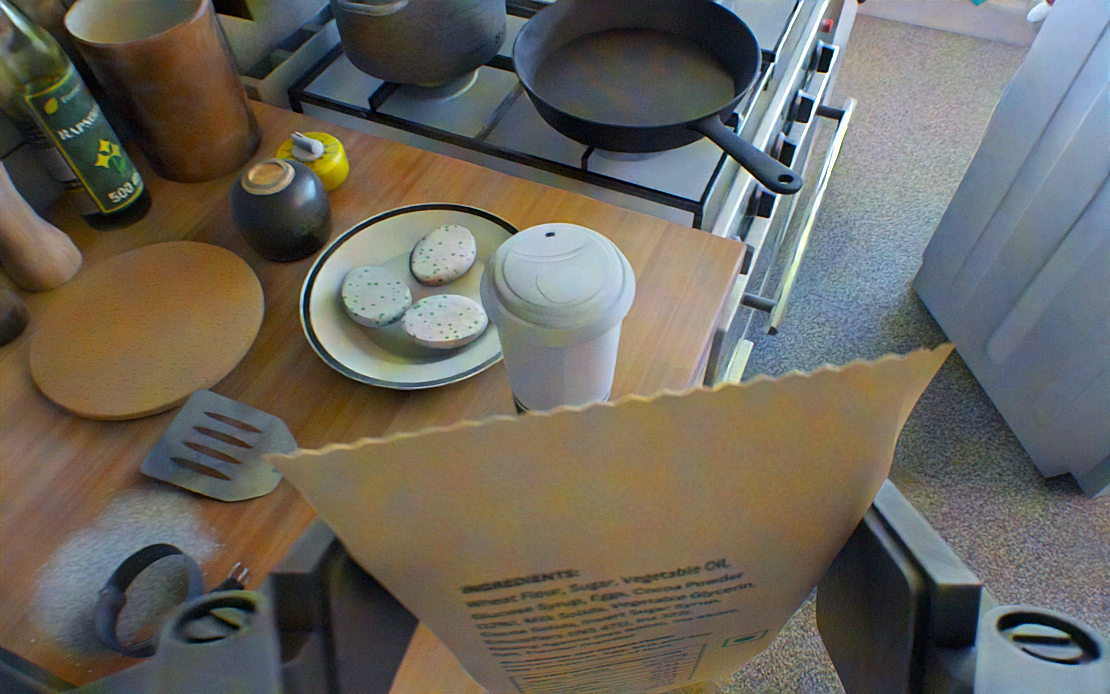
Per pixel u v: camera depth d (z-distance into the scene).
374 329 0.635
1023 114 1.321
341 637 0.094
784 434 0.094
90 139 0.646
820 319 1.693
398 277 0.641
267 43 0.843
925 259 1.677
